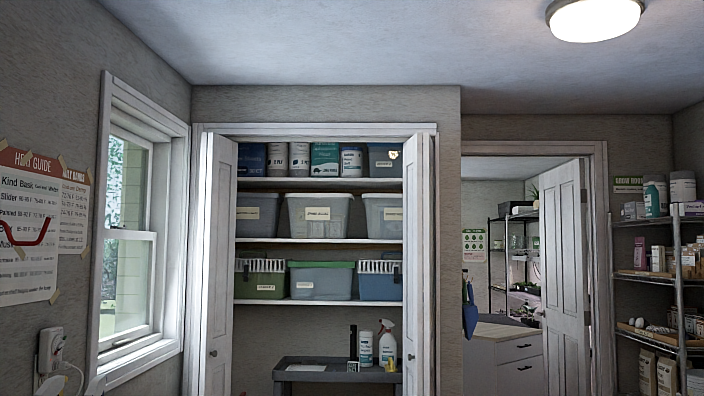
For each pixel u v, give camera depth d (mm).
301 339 3473
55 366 1630
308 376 2981
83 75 1874
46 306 1670
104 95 1987
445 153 2897
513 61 2555
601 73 2716
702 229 3182
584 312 3550
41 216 1638
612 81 2843
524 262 6857
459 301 2822
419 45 2366
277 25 2167
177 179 2834
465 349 3701
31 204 1589
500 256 6874
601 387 3378
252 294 3152
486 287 6845
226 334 2832
